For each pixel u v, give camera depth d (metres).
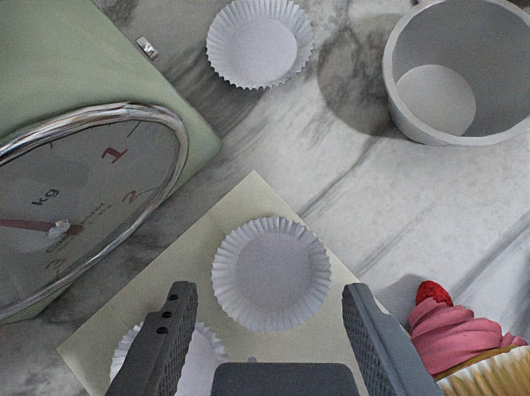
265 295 0.246
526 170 0.250
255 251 0.251
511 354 0.181
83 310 0.253
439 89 0.261
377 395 0.146
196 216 0.259
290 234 0.250
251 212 0.257
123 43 0.164
